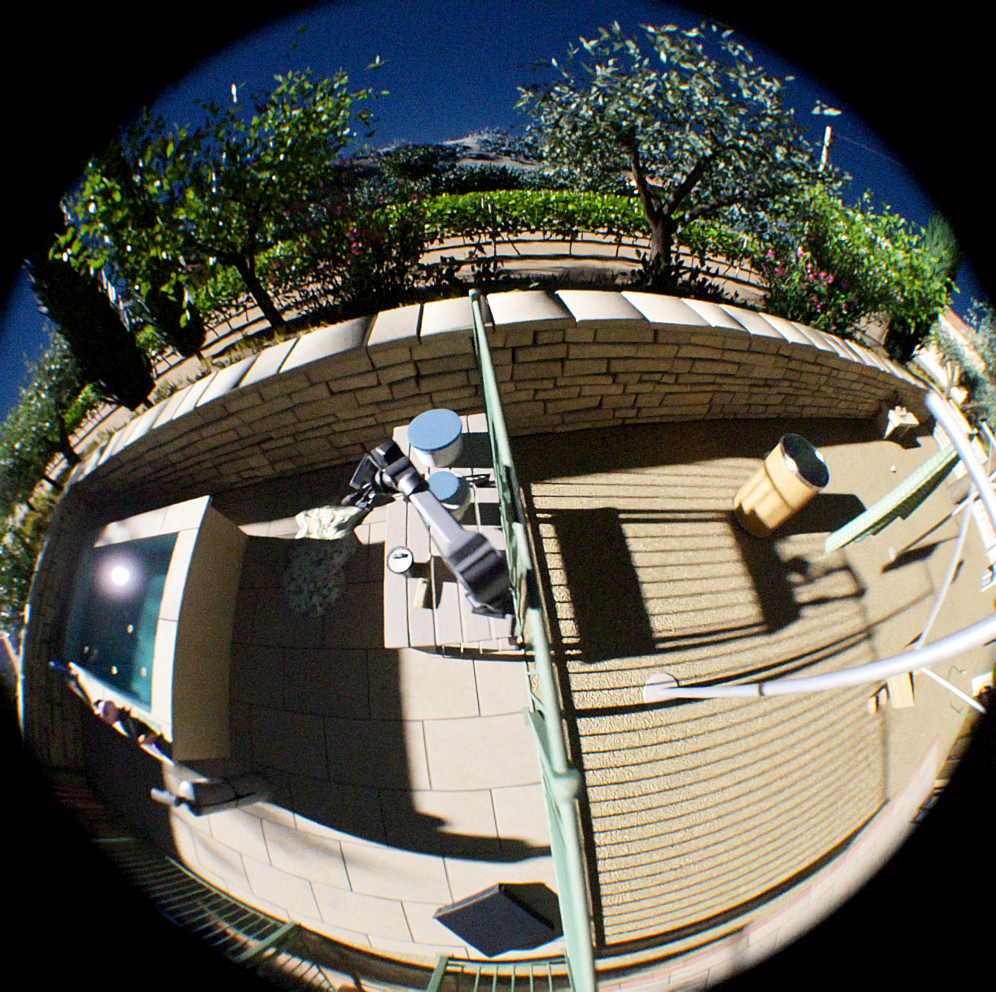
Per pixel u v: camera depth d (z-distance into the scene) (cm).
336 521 195.3
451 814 105.2
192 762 98.7
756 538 173.4
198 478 201.5
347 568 181.9
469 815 104.9
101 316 172.2
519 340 160.8
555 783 36.8
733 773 97.7
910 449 209.5
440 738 129.1
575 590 168.4
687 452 216.0
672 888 61.3
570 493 202.2
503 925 56.7
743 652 136.0
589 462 214.8
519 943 46.9
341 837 91.6
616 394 204.1
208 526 154.4
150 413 159.7
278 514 206.9
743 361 177.0
